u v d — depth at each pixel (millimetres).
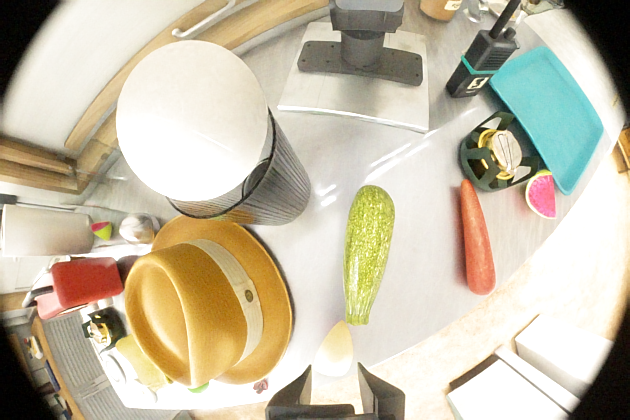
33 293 131
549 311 831
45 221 218
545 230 208
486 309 950
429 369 963
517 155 182
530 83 227
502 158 186
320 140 277
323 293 255
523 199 221
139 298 193
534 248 210
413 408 933
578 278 792
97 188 356
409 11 282
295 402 103
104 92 260
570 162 201
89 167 319
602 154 180
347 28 175
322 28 287
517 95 231
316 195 270
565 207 201
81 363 625
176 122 100
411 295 238
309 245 264
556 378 441
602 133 165
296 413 96
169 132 102
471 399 687
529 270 916
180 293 166
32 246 184
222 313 193
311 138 279
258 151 120
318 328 251
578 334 462
